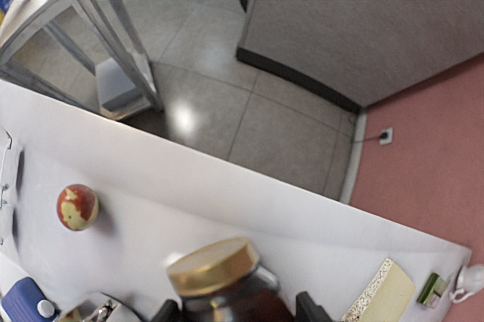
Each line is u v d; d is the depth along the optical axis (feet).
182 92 3.360
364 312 0.431
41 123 0.415
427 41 1.123
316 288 0.486
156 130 3.270
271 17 2.106
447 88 1.388
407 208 1.898
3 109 0.378
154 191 0.454
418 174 1.856
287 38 2.417
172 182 0.461
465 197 0.988
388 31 1.416
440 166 1.481
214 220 0.467
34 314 0.253
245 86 3.498
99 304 0.276
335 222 0.503
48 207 0.406
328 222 0.500
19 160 0.392
